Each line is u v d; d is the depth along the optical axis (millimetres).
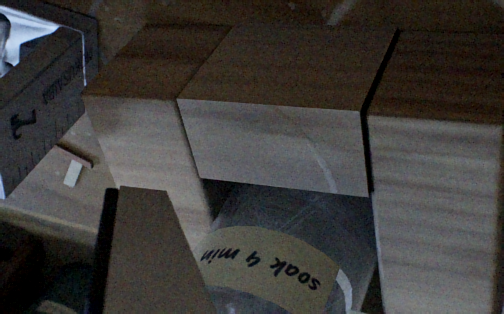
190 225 187
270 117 152
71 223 273
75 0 198
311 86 153
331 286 150
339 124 146
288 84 155
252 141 159
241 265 147
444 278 165
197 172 174
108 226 91
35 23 198
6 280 1745
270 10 177
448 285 166
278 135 155
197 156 168
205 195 178
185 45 178
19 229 1860
